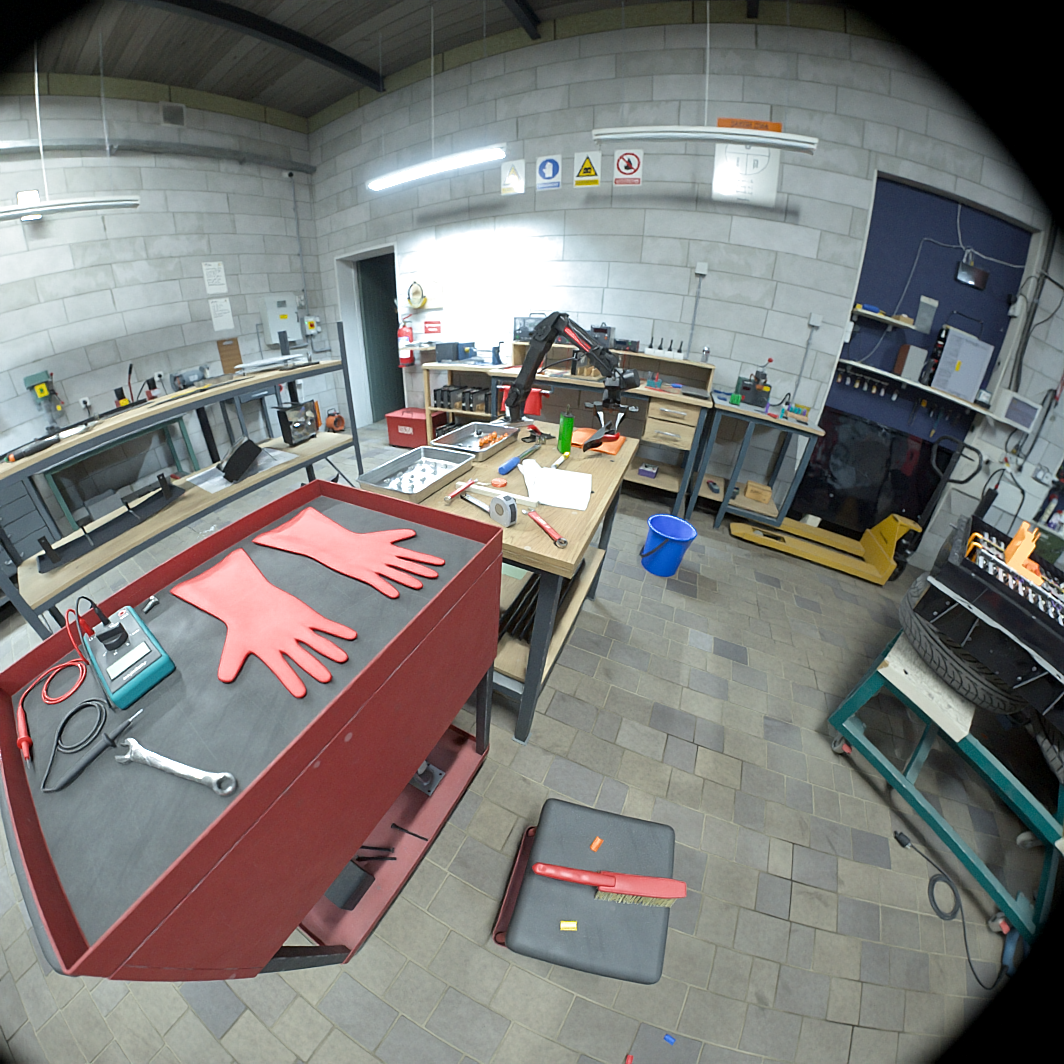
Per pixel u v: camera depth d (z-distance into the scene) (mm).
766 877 717
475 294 2777
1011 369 938
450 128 1972
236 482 1495
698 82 1122
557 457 1111
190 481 1559
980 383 1101
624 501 2634
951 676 629
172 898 184
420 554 560
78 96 823
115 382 2127
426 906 764
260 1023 479
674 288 2040
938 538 1718
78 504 2156
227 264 2498
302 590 507
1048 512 1053
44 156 917
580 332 1043
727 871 759
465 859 868
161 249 1971
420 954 663
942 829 544
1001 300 829
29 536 1541
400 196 2502
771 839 802
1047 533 1079
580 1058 446
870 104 678
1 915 447
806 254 1458
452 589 469
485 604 595
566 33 1202
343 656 401
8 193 872
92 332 1824
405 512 660
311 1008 531
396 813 867
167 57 956
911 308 1266
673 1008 505
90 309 1739
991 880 353
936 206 826
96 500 2109
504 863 857
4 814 209
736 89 1046
